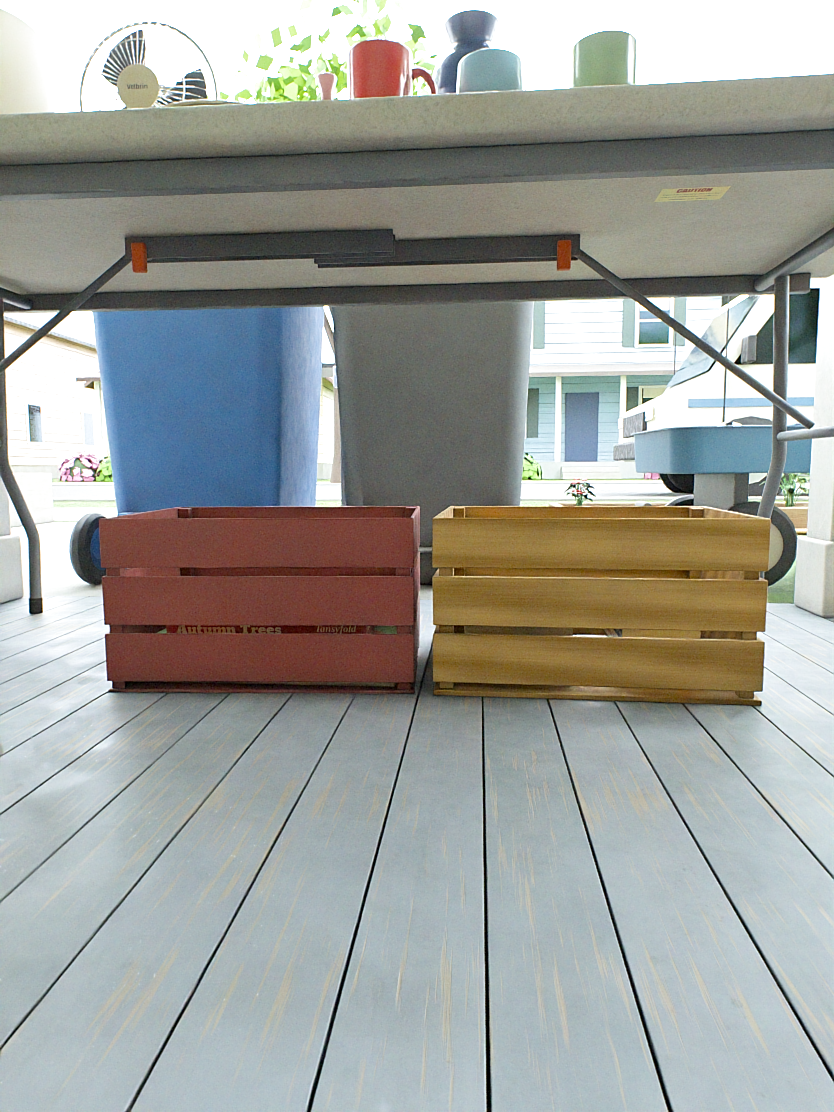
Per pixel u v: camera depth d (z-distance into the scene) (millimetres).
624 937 513
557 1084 392
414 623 1128
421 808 708
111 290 1598
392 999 455
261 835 658
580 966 484
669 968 482
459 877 589
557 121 844
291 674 1067
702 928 523
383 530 1040
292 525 1044
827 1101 382
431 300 1554
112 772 797
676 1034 426
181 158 923
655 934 517
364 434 2011
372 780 772
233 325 1991
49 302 1625
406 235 1229
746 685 1003
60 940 514
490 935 516
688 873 594
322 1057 418
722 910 544
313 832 663
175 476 2077
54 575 2292
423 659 1259
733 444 1913
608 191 1040
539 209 1110
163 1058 411
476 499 2012
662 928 523
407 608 1051
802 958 492
